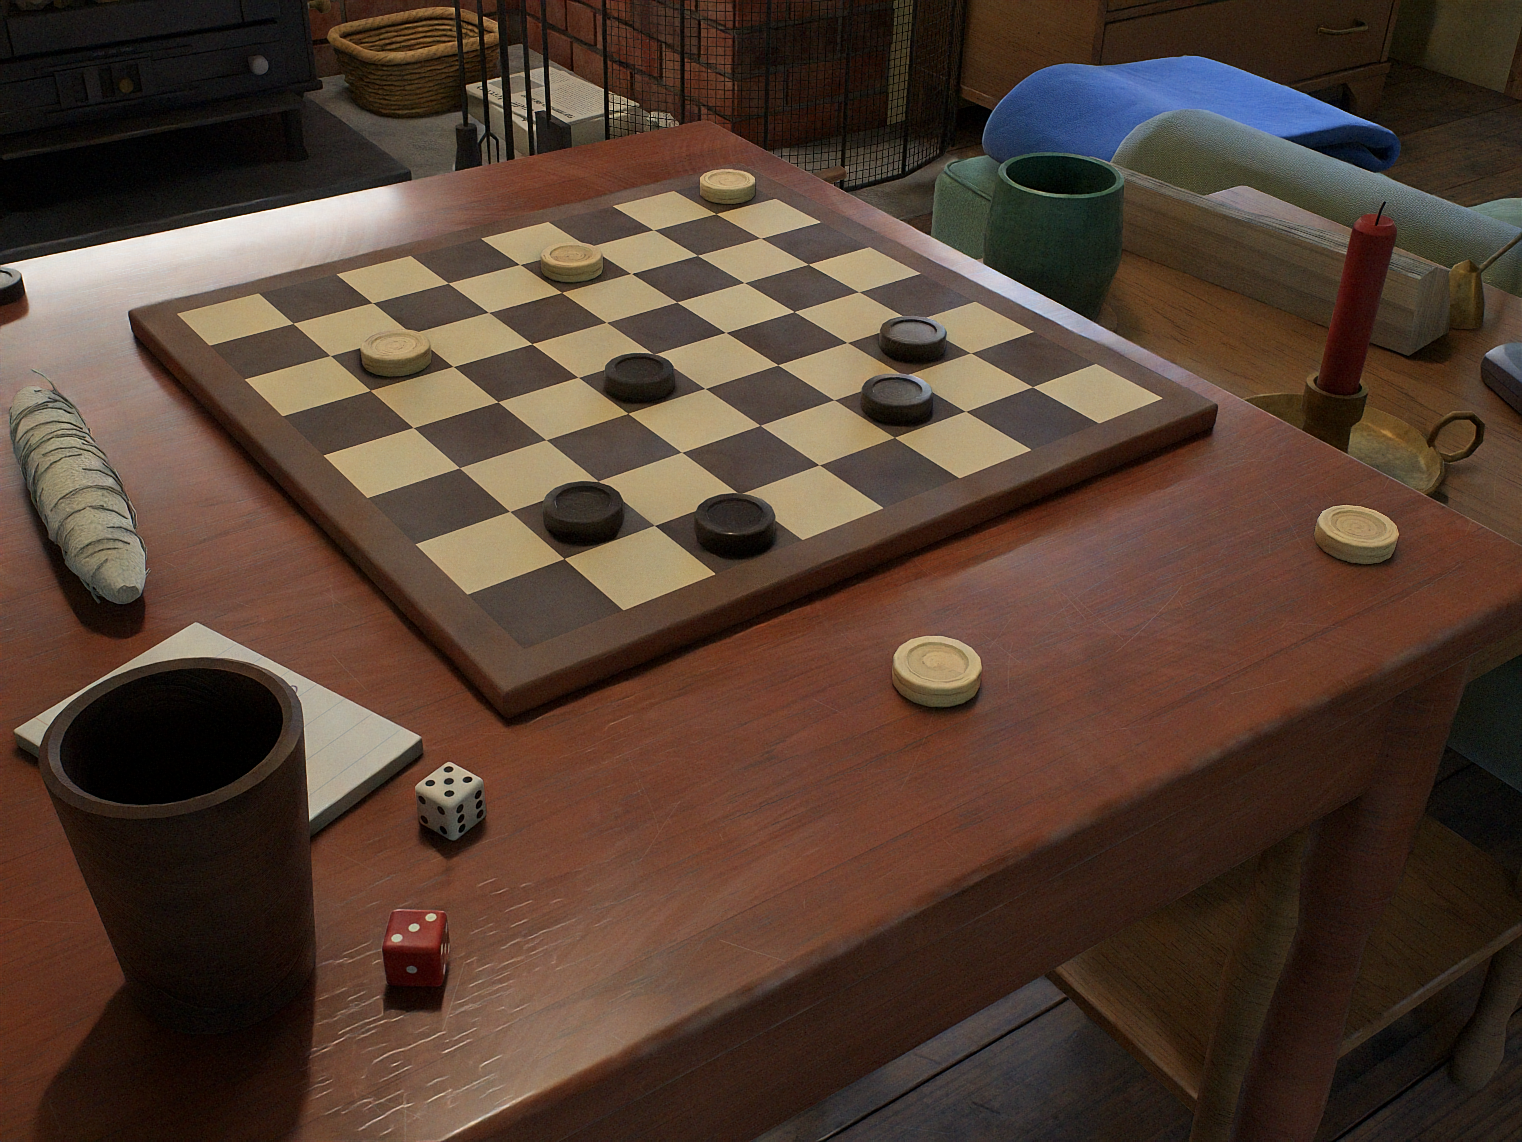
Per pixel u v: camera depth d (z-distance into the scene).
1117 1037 1.106
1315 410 0.885
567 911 0.491
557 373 0.748
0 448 0.706
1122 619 0.621
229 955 0.432
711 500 0.644
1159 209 1.118
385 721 0.550
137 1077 0.438
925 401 0.716
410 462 0.680
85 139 2.466
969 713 0.572
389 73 3.049
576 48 3.323
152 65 2.523
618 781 0.539
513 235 0.877
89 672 0.580
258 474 0.693
